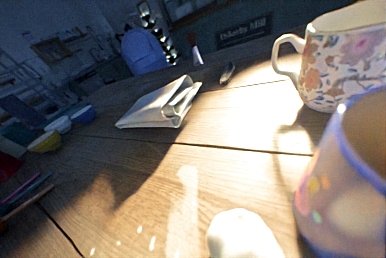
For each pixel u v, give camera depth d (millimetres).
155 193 175
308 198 76
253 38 1451
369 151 86
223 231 86
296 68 263
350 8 141
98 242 156
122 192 197
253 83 281
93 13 3819
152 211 159
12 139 574
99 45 3763
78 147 372
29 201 248
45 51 2887
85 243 161
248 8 1298
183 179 175
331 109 156
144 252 132
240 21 1393
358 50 108
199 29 1579
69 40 3295
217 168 169
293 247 99
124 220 164
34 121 1462
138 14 3645
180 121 271
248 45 471
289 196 122
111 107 538
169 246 128
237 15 1365
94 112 490
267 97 232
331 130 53
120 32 4225
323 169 58
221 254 81
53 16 3114
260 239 80
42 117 1515
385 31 96
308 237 88
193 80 421
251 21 1353
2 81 2444
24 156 492
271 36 451
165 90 253
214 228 91
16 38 2668
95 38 3881
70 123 524
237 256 74
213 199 144
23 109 1390
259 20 1326
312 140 150
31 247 185
